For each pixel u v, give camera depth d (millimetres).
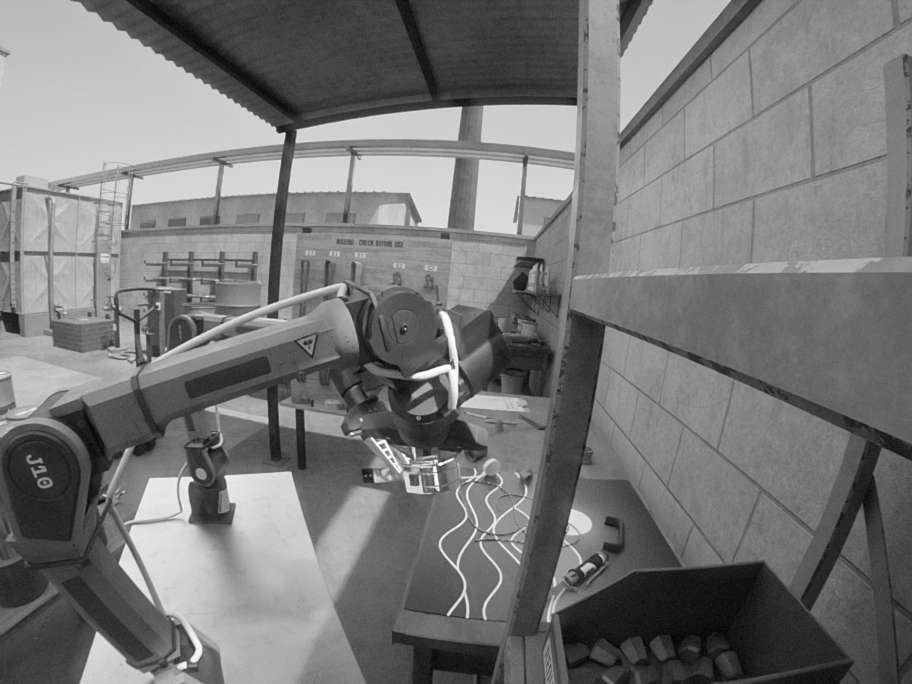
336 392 2447
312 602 536
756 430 688
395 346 291
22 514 142
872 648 290
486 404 1868
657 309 136
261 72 1602
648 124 1414
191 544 593
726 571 323
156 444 2450
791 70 536
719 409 854
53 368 3532
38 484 148
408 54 1666
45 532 151
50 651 751
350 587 1549
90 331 4539
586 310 254
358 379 671
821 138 491
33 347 4233
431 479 566
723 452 804
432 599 629
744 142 749
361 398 657
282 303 298
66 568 170
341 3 1183
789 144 584
